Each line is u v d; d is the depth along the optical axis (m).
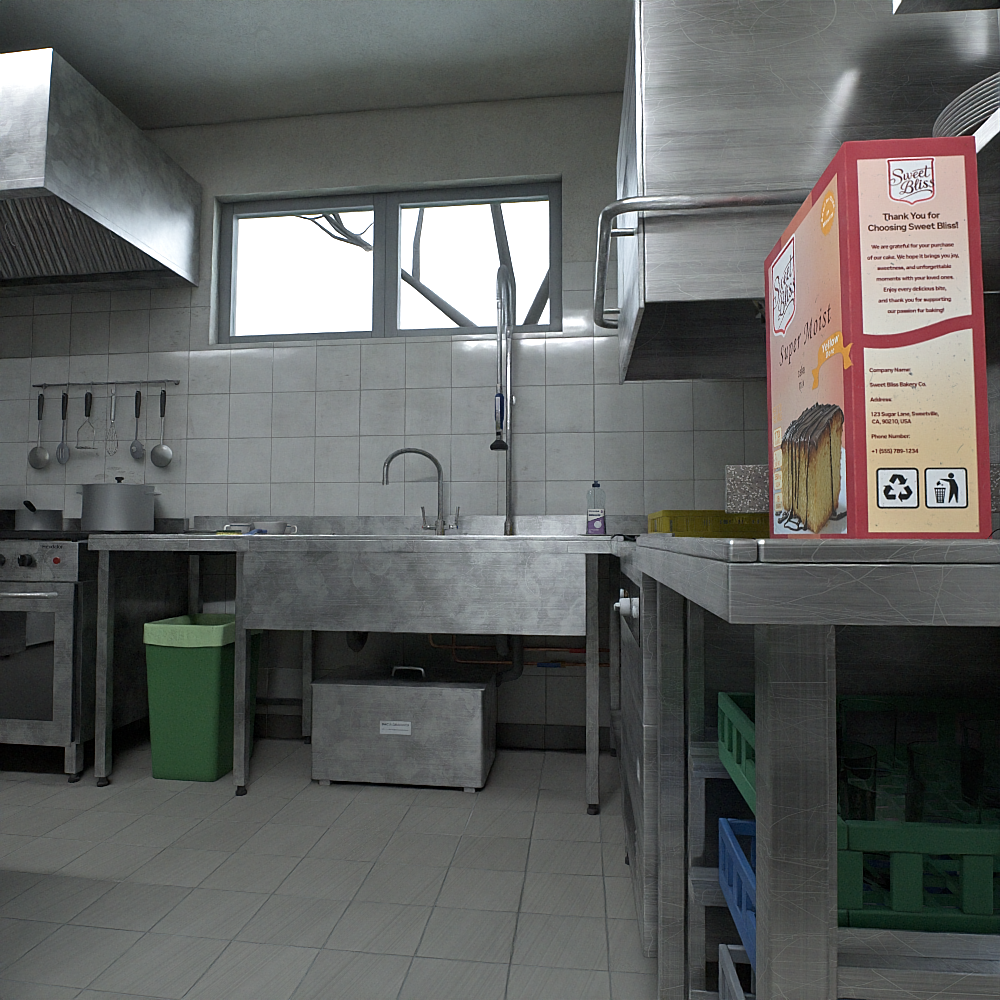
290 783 2.483
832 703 0.529
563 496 2.943
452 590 2.274
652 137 1.259
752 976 1.032
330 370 3.096
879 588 0.449
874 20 1.219
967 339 0.668
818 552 0.455
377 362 3.071
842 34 1.225
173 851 1.934
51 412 3.258
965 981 0.526
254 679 2.768
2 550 2.467
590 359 2.956
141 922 1.571
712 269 1.234
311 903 1.667
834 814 0.524
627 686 1.609
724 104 1.245
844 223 0.694
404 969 1.411
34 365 3.281
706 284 1.235
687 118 1.252
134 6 2.488
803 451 0.831
